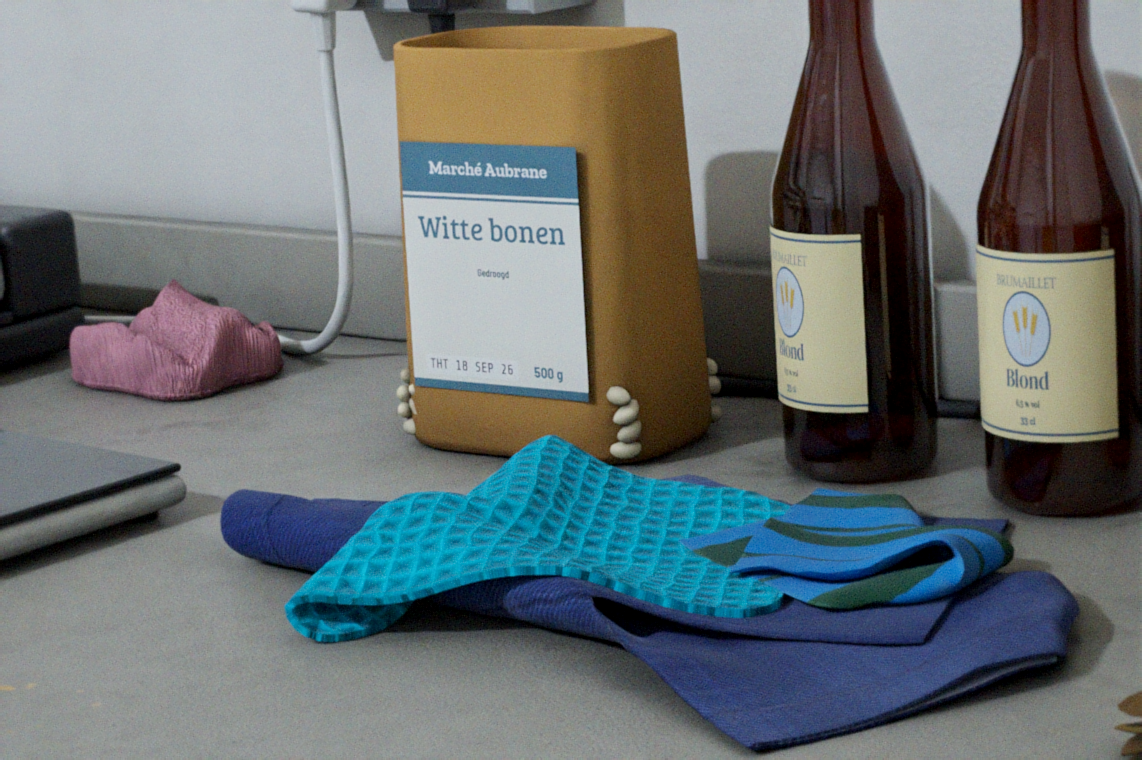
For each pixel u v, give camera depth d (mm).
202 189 1467
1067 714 825
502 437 1147
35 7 1515
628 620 929
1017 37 1157
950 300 1185
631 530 994
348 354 1365
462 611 959
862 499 1020
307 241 1406
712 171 1266
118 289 1499
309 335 1414
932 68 1185
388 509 973
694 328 1147
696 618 906
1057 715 825
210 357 1293
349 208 1315
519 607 923
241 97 1435
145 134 1484
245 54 1427
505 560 926
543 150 1107
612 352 1117
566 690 874
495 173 1122
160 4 1456
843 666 869
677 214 1132
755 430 1171
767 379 1253
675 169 1129
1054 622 870
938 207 1198
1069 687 848
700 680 854
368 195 1397
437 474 1136
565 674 889
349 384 1302
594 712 853
